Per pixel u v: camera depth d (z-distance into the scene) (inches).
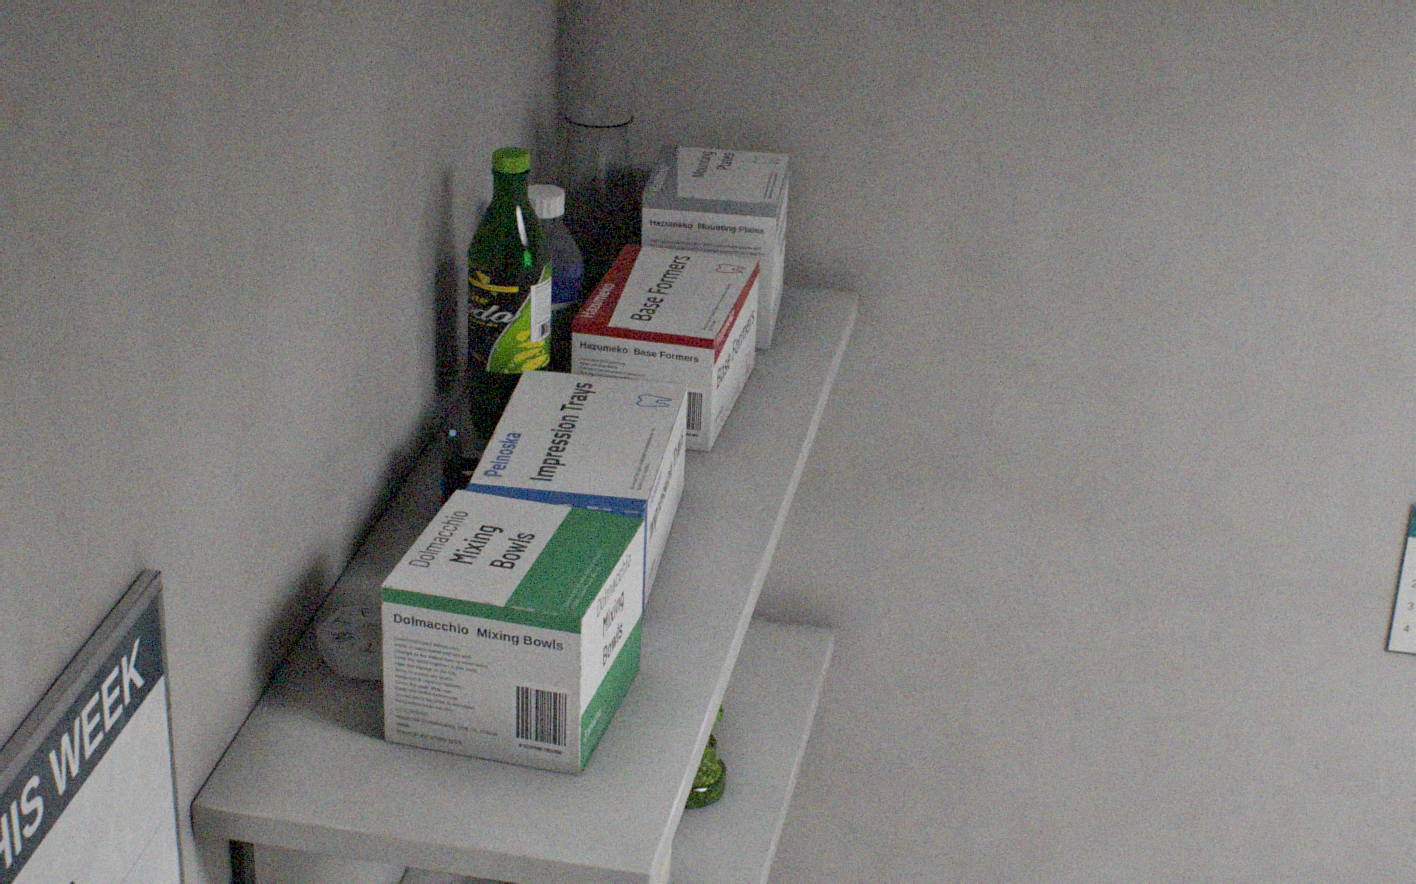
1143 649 93.68
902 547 93.72
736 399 80.34
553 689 59.68
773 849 82.09
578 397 72.08
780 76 87.14
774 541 72.82
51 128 46.76
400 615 59.91
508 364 74.99
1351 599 91.33
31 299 46.80
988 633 94.55
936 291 89.36
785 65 86.95
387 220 69.81
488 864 57.77
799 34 86.40
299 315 63.07
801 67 86.88
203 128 54.80
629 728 62.58
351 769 60.34
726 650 66.24
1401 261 85.80
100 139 49.17
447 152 75.21
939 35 85.53
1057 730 95.73
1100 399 89.92
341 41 63.77
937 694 96.00
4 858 47.03
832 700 96.92
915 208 88.24
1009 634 94.41
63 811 49.79
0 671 47.17
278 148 59.96
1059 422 90.56
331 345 66.02
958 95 86.28
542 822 58.68
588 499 66.35
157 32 51.43
